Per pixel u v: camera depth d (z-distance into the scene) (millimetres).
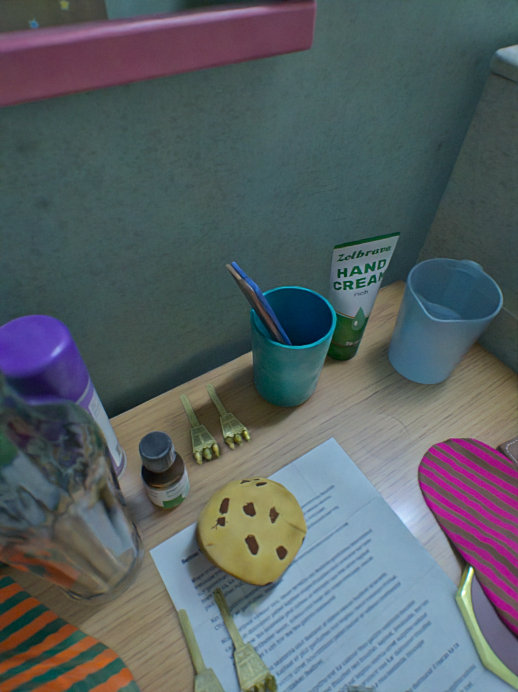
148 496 363
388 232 504
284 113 320
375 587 325
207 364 476
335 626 309
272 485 326
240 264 401
